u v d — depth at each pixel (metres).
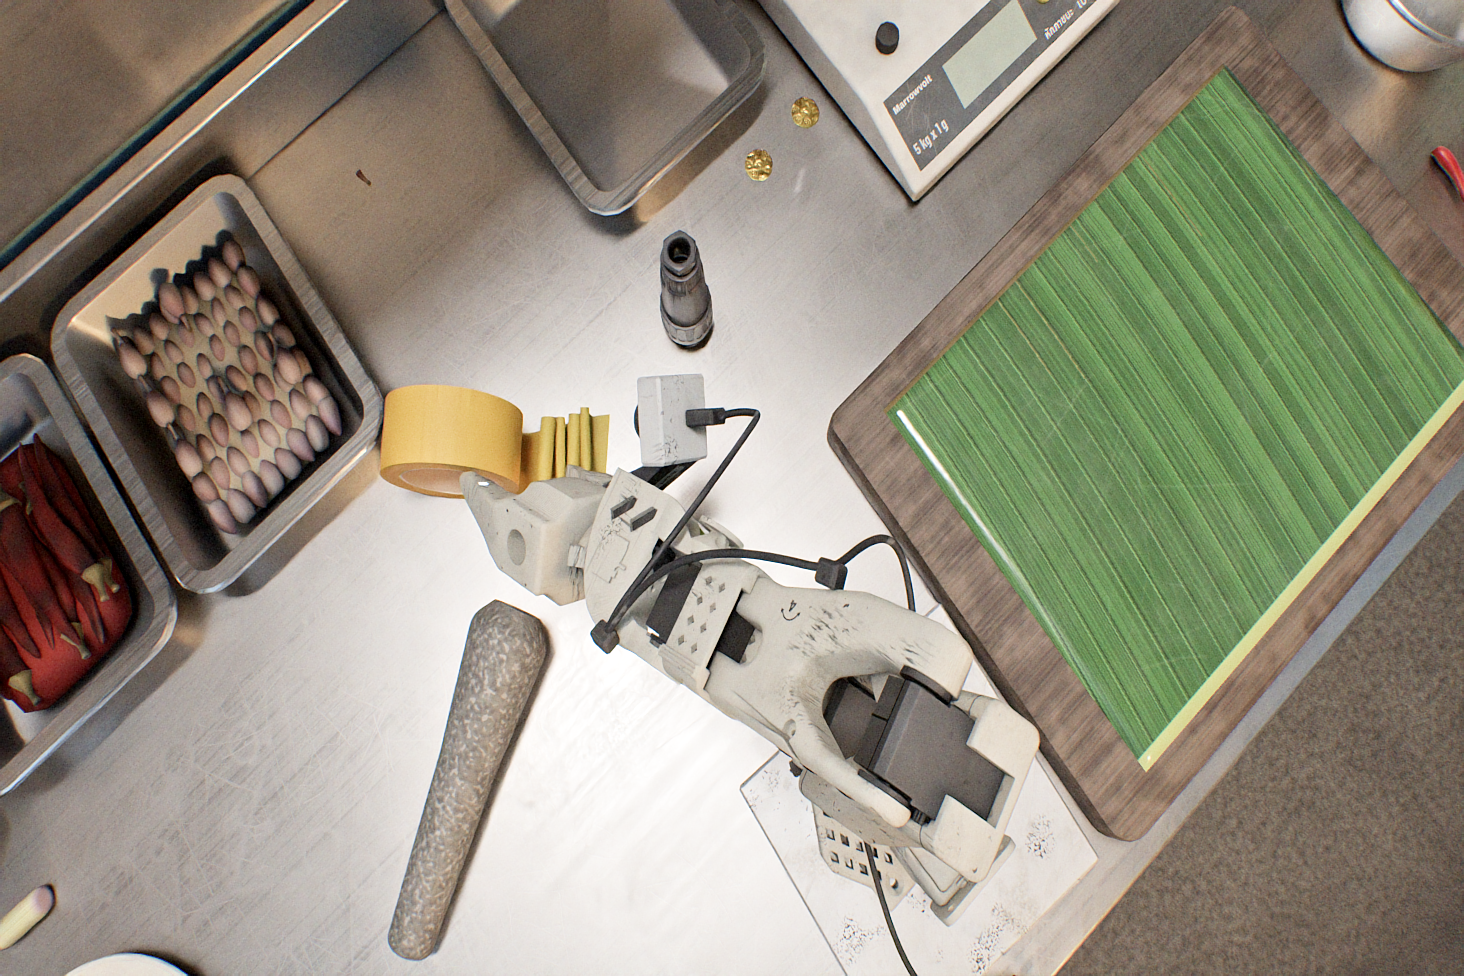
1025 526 0.549
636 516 0.432
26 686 0.536
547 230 0.615
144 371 0.566
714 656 0.385
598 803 0.552
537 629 0.538
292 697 0.563
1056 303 0.572
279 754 0.558
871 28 0.596
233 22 0.558
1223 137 0.592
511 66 0.628
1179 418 0.559
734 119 0.629
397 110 0.631
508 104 0.632
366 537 0.580
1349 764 1.348
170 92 0.560
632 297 0.607
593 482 0.470
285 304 0.603
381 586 0.575
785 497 0.583
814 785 0.407
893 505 0.552
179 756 0.558
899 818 0.304
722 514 0.582
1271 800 1.340
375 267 0.612
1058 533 0.548
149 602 0.570
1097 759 0.526
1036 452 0.556
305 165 0.625
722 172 0.622
